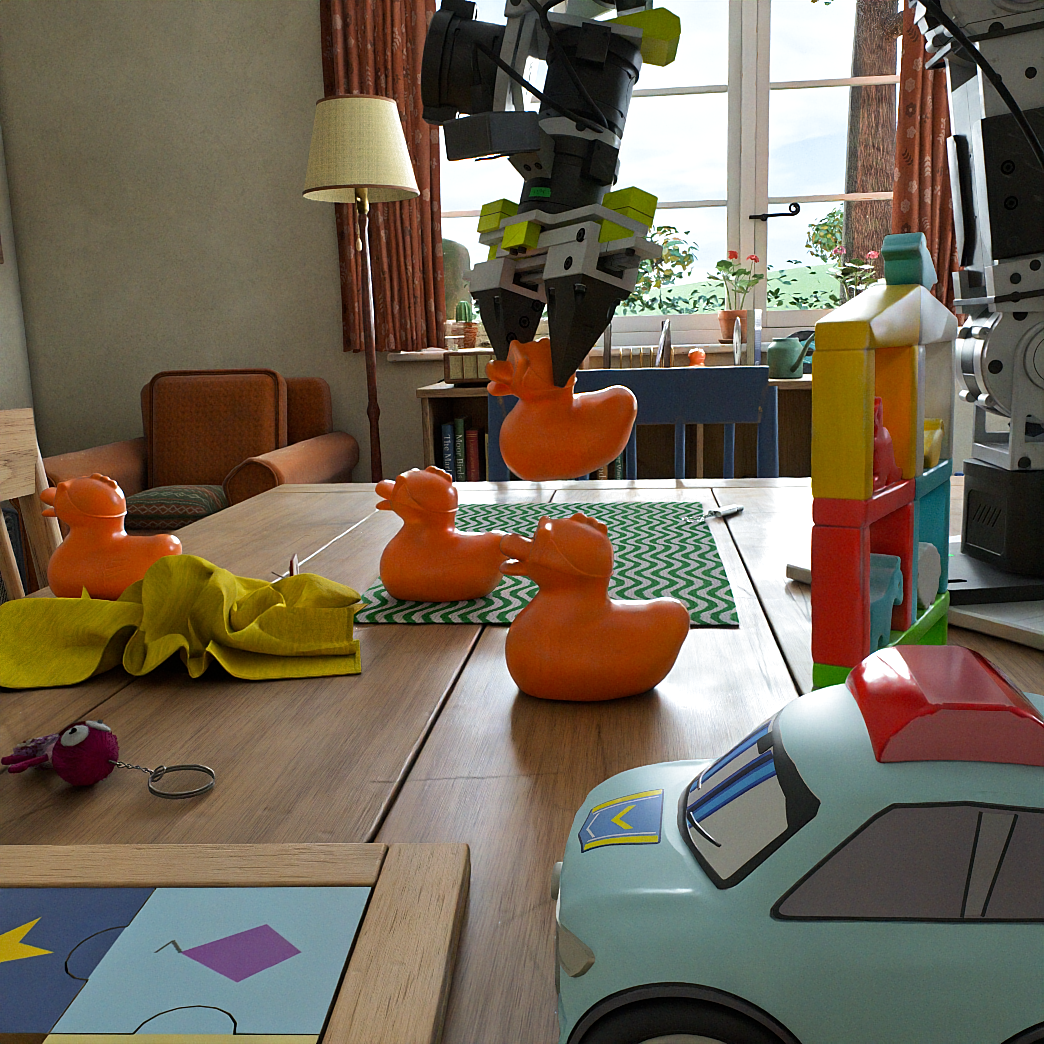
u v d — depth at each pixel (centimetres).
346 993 27.3
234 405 309.9
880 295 41.1
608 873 23.2
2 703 53.9
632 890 22.4
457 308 337.4
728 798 23.8
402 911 31.1
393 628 65.5
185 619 61.3
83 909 31.9
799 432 323.8
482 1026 27.7
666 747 45.8
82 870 34.1
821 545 39.4
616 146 65.4
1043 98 61.5
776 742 24.1
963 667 23.7
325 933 30.2
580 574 50.4
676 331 343.5
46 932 30.7
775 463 139.1
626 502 109.4
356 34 313.4
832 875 21.0
